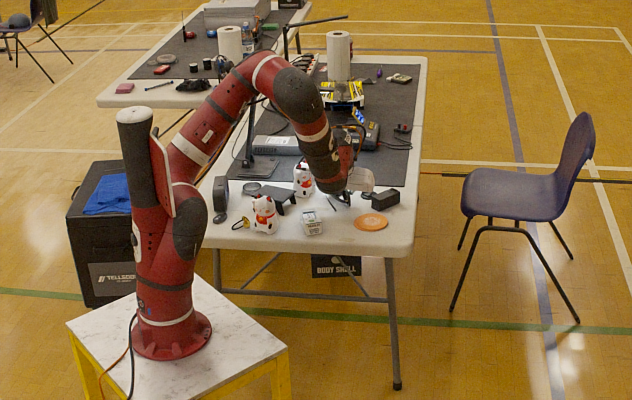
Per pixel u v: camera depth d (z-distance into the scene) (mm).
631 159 4329
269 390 2784
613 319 3033
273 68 1833
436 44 6421
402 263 3490
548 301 3169
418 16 7247
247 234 2341
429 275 3394
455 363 2863
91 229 3029
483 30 6758
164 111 5323
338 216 2412
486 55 6114
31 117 5382
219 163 2797
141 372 1784
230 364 1800
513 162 4357
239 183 2647
